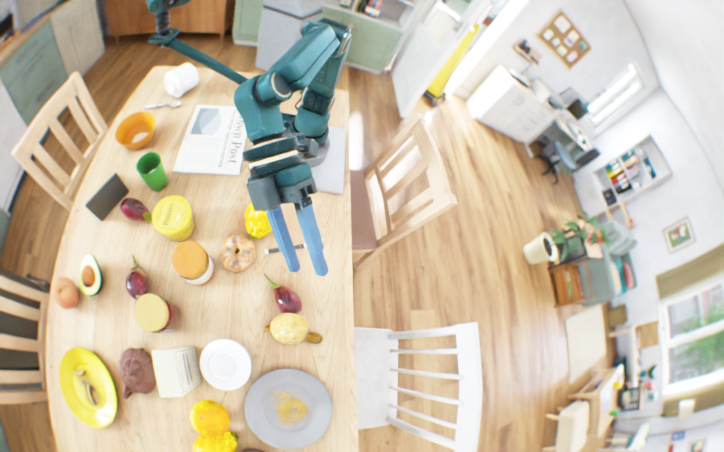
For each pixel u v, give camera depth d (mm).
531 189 2765
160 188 527
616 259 2518
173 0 242
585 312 2325
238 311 515
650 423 1289
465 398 552
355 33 1943
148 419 321
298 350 530
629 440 1325
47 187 422
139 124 552
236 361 388
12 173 515
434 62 1723
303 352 532
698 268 1317
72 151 526
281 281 581
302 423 454
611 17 1310
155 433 312
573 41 1852
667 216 2003
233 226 587
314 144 350
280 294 522
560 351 1891
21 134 529
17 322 275
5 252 484
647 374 1700
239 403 429
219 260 542
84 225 408
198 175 598
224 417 348
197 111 661
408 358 1364
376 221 1145
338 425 482
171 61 1568
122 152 520
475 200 2168
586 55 1971
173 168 575
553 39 1927
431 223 1844
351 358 565
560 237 1763
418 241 1731
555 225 2709
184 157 591
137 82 1365
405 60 2234
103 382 299
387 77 2505
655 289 2094
